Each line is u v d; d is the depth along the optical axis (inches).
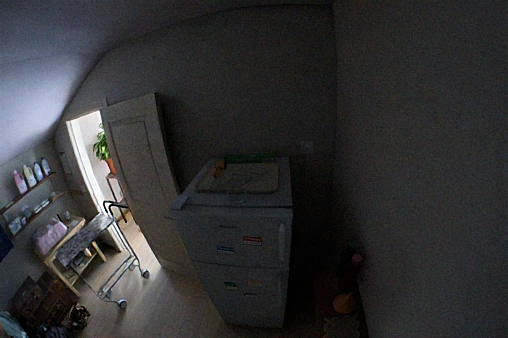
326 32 36.67
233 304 46.05
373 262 23.47
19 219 38.31
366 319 20.75
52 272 50.93
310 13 35.05
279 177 40.42
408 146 16.63
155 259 86.43
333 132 47.34
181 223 33.34
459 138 8.78
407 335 10.28
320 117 46.20
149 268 80.50
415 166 15.42
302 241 64.66
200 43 41.33
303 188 55.43
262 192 35.55
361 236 29.67
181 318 57.60
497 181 4.95
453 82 8.32
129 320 52.00
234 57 42.34
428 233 12.38
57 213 63.88
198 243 35.14
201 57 42.98
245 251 34.29
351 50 29.14
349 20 26.18
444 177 10.84
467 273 6.22
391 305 15.59
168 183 52.16
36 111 34.85
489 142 5.63
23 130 33.96
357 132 32.46
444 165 10.85
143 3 23.29
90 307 51.48
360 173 31.77
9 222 30.93
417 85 13.40
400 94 16.93
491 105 4.94
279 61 41.61
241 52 41.62
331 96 43.51
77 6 13.55
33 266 39.82
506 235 3.51
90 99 50.79
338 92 41.88
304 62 40.90
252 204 32.56
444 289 8.15
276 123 48.42
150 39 41.23
